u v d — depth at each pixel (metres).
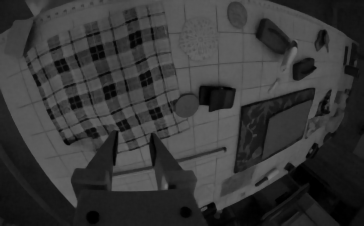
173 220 0.057
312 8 1.423
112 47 0.328
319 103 0.779
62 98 0.330
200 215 0.062
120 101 0.394
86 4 0.258
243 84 0.503
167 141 0.502
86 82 0.340
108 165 0.085
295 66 0.533
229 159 0.657
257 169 0.802
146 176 0.542
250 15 0.399
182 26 0.361
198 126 0.517
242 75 0.486
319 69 0.641
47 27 0.243
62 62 0.295
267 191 2.023
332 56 0.650
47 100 0.314
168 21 0.344
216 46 0.411
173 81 0.419
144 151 0.490
